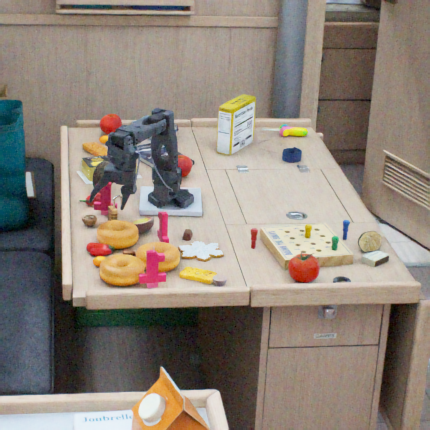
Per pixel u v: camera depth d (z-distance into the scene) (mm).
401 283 2285
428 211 4177
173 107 3710
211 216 2621
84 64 3610
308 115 3771
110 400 1510
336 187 2830
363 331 2385
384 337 2398
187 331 3558
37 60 3583
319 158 3026
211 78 3686
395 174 4335
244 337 2573
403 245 4255
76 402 1504
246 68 3688
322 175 2906
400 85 4215
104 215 2601
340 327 2373
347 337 2386
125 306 2216
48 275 2908
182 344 3480
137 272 2259
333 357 2402
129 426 1397
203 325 3315
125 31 3583
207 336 3227
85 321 3549
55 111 3661
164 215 2415
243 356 2590
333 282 2319
